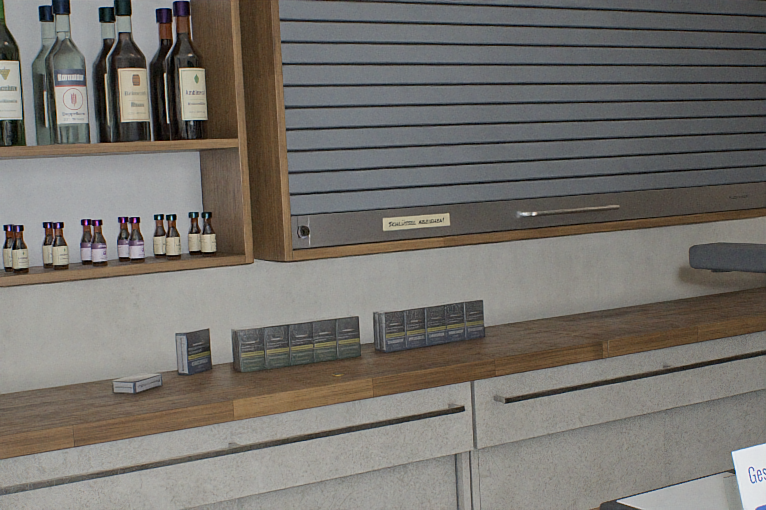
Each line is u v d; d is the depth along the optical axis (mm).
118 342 2420
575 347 2523
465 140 2562
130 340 2433
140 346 2445
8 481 1922
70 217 2340
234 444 2113
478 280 2890
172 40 2439
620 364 2614
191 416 2069
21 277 2089
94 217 2365
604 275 3103
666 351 2687
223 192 2385
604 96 2766
